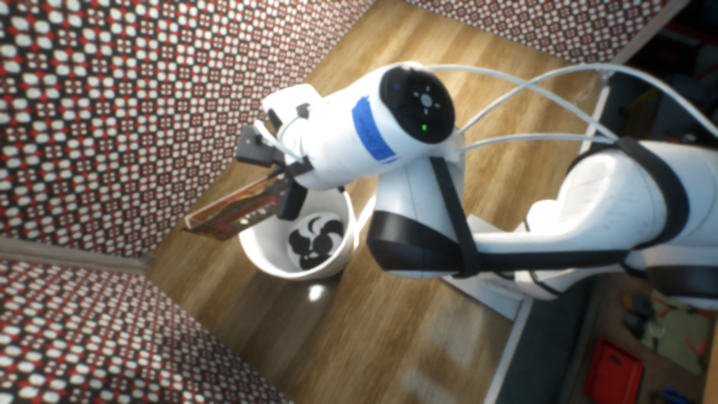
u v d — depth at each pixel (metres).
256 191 0.545
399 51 1.412
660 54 2.225
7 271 0.599
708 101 1.714
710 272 0.301
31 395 0.399
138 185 0.874
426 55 1.394
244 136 0.316
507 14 1.322
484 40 1.419
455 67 0.278
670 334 1.396
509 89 1.290
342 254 0.723
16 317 0.506
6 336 0.459
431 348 0.895
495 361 0.873
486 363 0.872
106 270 0.877
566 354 1.573
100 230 0.836
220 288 0.995
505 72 1.331
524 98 1.267
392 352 0.895
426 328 0.918
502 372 0.864
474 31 1.448
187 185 1.050
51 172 0.657
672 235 0.248
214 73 0.914
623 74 2.344
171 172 0.959
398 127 0.192
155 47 0.722
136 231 0.951
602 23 1.146
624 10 1.073
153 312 0.830
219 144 1.090
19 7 0.491
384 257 0.255
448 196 0.250
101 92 0.667
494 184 1.108
